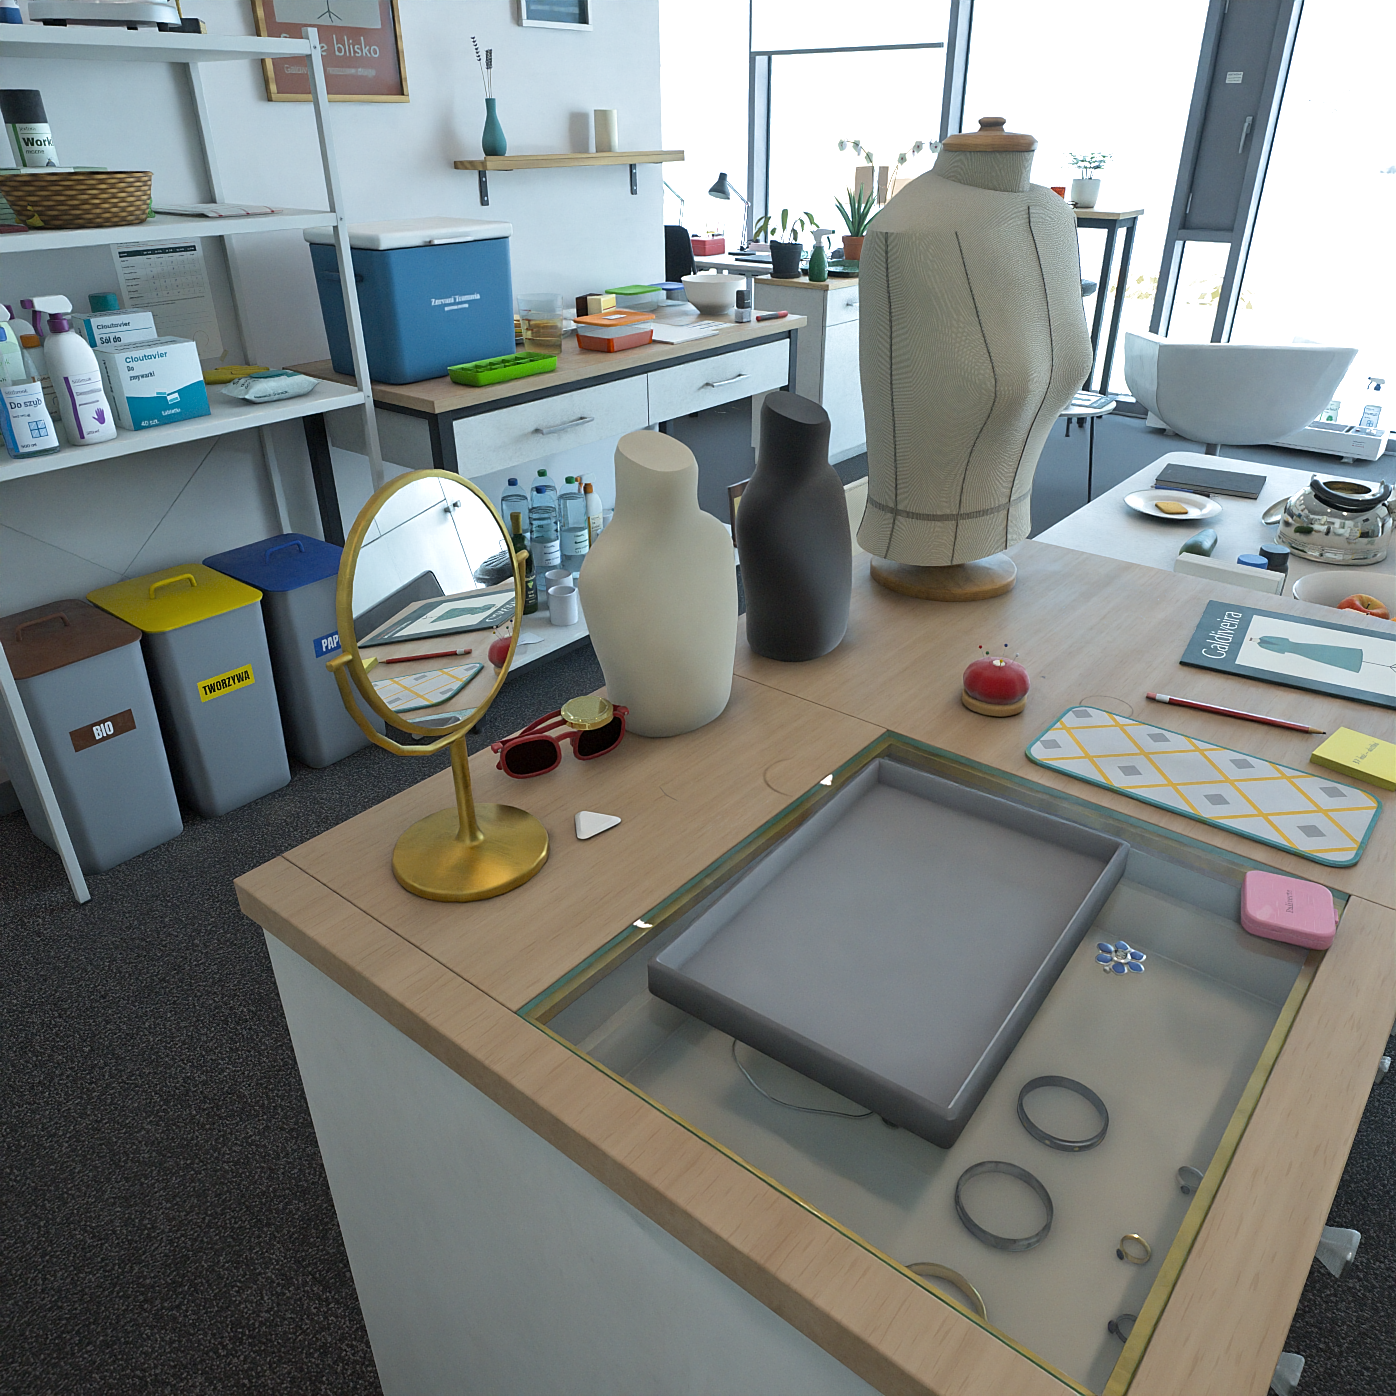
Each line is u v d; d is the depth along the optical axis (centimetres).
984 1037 73.7
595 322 290.2
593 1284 77.5
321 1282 154.1
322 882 90.2
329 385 249.9
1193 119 526.2
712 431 572.3
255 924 222.9
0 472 192.2
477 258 263.7
